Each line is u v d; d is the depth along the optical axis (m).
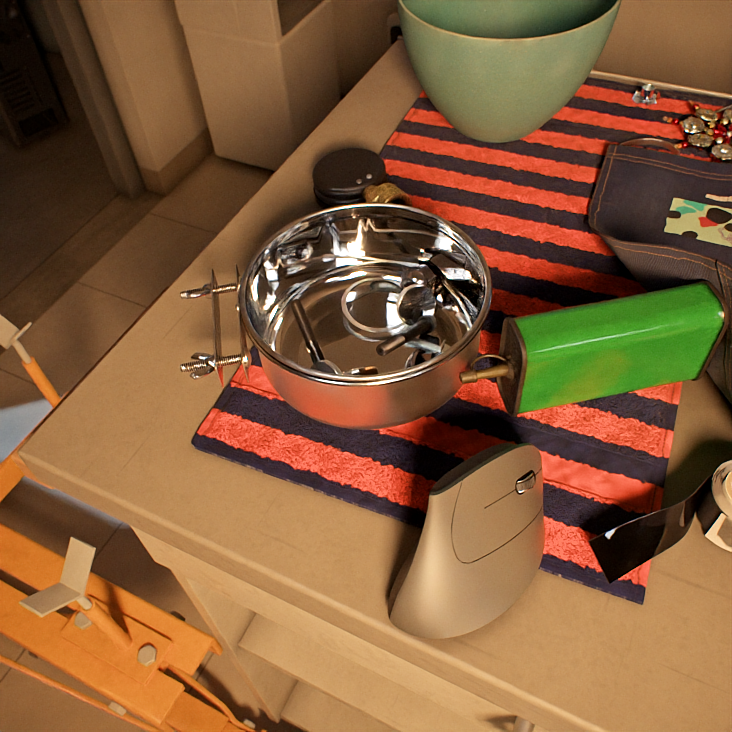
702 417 0.447
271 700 1.060
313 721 1.116
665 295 0.416
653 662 0.357
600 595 0.380
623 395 0.457
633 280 0.522
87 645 0.840
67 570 0.711
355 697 0.814
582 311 0.412
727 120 0.627
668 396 0.455
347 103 0.708
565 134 0.645
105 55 1.881
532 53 0.527
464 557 0.353
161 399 0.483
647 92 0.661
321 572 0.397
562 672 0.356
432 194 0.601
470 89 0.564
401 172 0.624
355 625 0.392
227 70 2.016
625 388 0.443
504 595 0.367
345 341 0.500
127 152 2.115
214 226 2.098
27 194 2.258
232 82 2.040
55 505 1.528
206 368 0.423
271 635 0.865
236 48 1.944
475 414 0.455
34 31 2.827
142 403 0.482
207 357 0.427
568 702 0.347
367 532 0.411
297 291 0.521
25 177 2.318
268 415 0.464
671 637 0.364
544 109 0.587
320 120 2.211
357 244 0.516
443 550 0.349
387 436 0.448
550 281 0.527
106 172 2.309
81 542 0.704
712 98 0.668
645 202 0.572
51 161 2.368
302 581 0.395
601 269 0.532
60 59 2.825
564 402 0.442
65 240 2.099
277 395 0.474
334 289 0.531
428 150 0.642
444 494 0.340
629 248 0.472
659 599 0.376
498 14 0.668
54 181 2.294
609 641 0.364
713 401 0.455
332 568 0.399
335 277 0.532
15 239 2.116
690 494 0.414
